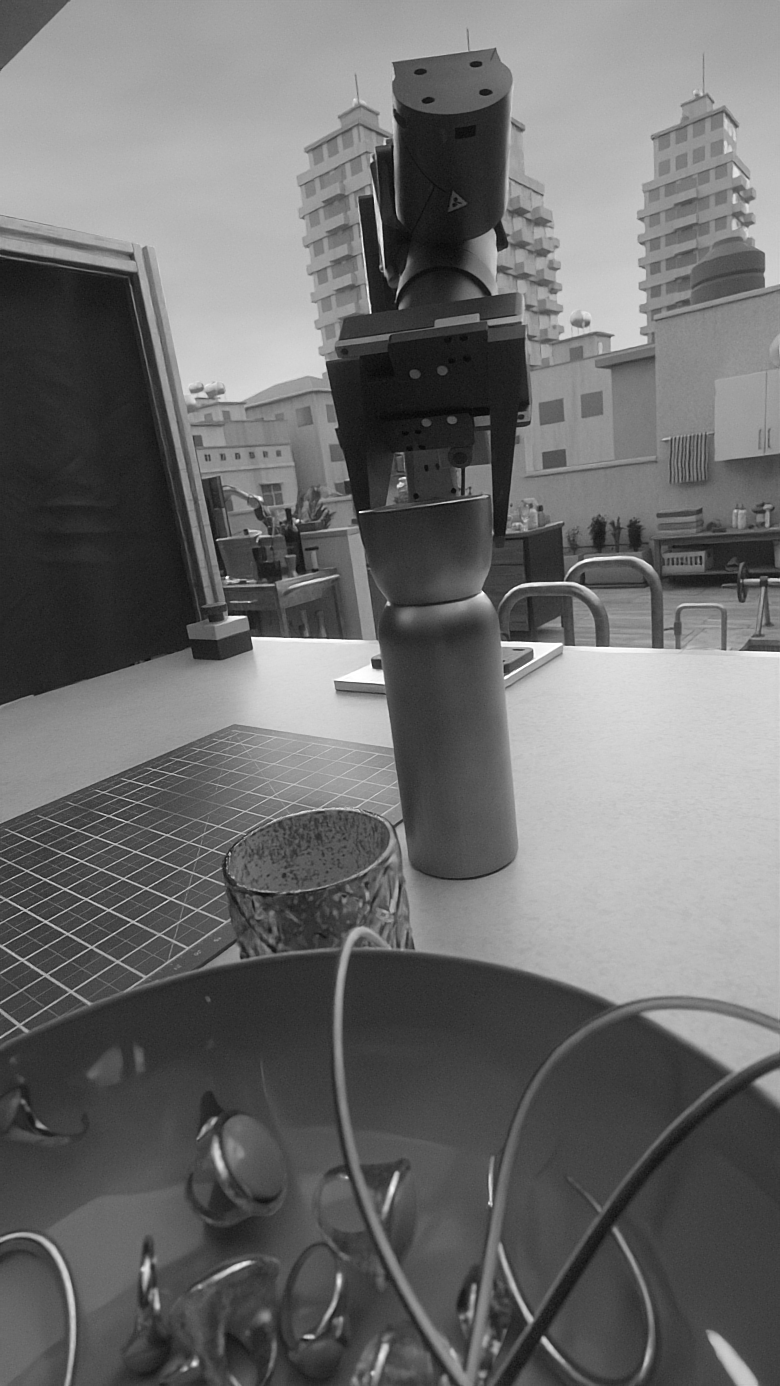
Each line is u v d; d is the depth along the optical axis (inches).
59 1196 8.38
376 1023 9.31
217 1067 9.29
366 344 14.82
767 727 21.76
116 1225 8.35
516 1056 8.68
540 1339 5.69
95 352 41.44
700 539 225.40
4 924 16.22
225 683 36.41
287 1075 9.36
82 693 38.46
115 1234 8.29
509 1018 8.59
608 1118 7.97
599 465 252.95
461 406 15.62
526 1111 7.04
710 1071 6.71
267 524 159.24
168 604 46.34
